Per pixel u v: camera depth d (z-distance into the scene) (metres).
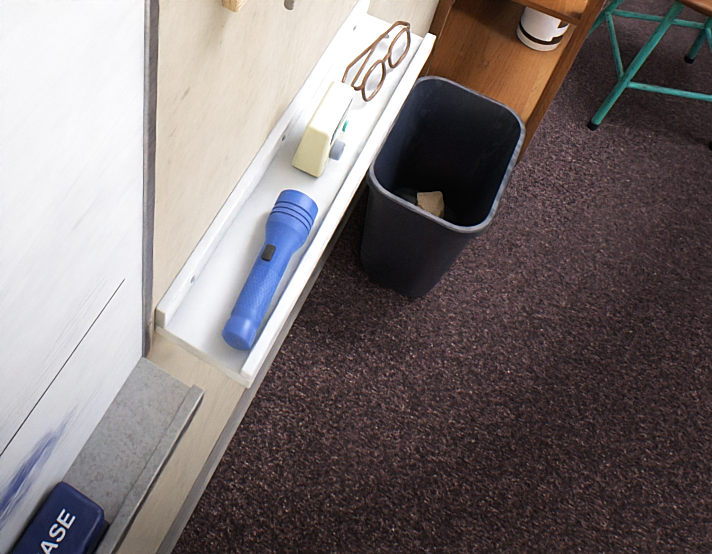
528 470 1.733
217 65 0.687
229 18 0.666
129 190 0.580
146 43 0.499
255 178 0.933
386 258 1.903
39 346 0.546
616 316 1.969
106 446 0.741
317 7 0.925
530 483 1.717
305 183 0.959
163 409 0.764
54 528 0.667
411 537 1.642
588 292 2.007
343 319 1.938
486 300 1.983
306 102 1.019
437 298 1.982
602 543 1.648
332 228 0.911
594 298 1.997
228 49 0.696
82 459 0.733
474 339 1.918
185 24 0.584
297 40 0.903
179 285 0.835
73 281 0.554
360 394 1.824
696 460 1.759
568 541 1.648
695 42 2.456
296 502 1.676
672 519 1.682
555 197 2.184
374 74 1.074
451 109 1.970
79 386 0.658
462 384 1.848
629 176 2.237
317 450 1.744
